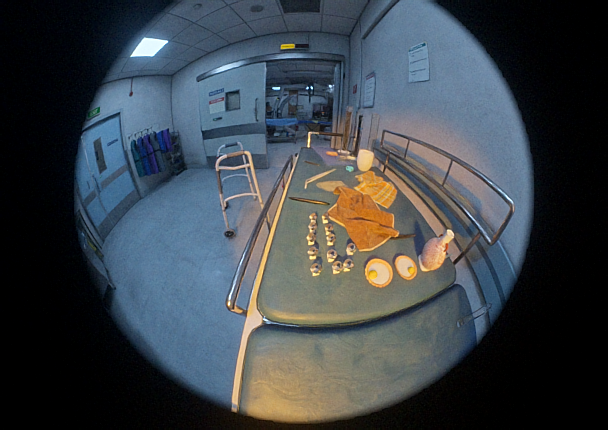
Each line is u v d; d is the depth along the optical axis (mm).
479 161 170
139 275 414
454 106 230
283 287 209
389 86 718
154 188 1856
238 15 494
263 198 1789
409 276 196
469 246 158
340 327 149
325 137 5853
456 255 248
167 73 1097
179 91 1654
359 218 353
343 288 207
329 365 77
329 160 830
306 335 132
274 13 632
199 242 1047
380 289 194
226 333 428
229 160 2611
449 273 164
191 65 1332
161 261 700
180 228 1138
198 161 2719
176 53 665
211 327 426
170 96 1642
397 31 289
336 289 206
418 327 92
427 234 302
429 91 350
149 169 1437
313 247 269
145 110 1056
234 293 187
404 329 103
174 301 457
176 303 453
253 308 214
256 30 1011
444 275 167
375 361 65
